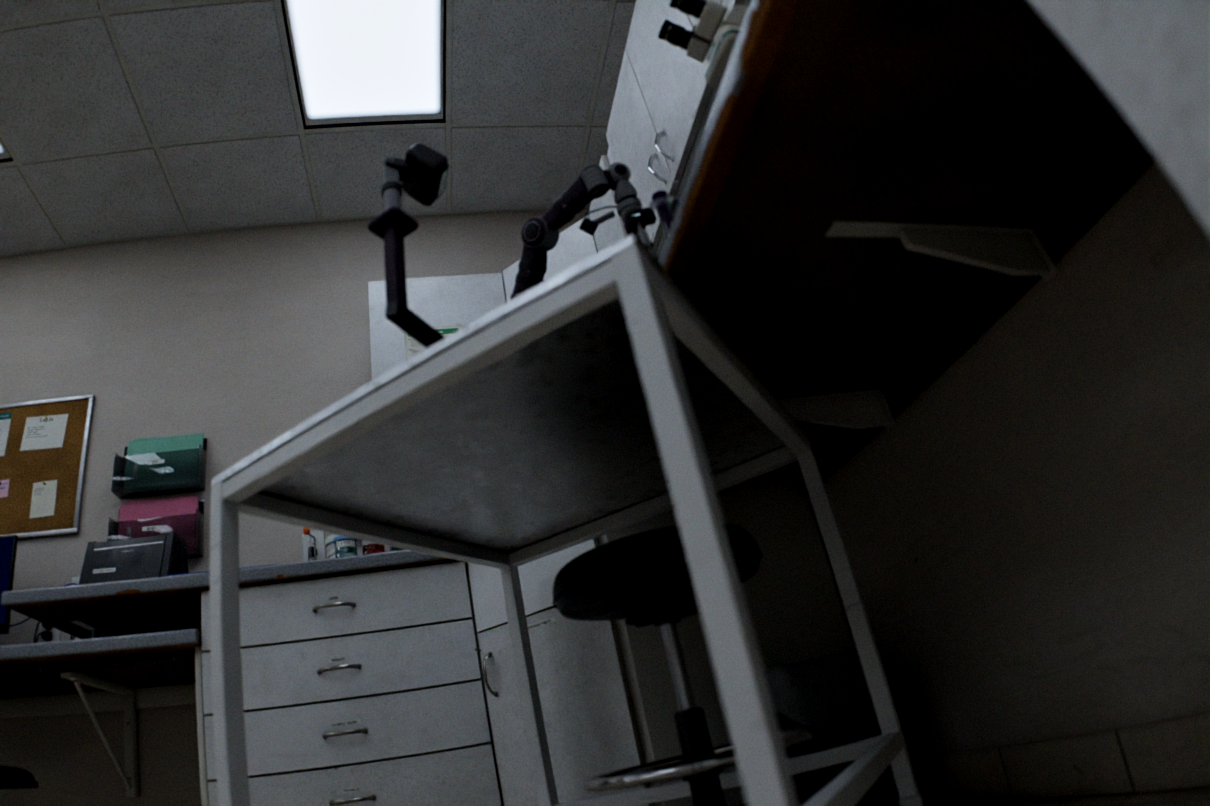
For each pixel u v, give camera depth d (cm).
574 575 111.2
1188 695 80.8
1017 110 75.9
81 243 273.4
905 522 145.2
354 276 295.4
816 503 131.0
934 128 76.9
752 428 126.1
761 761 52.2
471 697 172.0
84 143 230.4
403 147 279.3
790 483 184.0
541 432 109.2
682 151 161.3
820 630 166.5
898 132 76.7
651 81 175.6
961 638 129.5
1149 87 28.5
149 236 282.9
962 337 119.1
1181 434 81.4
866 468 157.8
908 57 66.5
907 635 146.9
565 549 170.4
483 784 162.8
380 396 86.6
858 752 114.2
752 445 133.9
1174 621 83.4
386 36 232.3
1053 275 100.5
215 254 286.8
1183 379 80.3
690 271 94.0
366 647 172.3
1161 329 82.9
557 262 257.6
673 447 64.1
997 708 119.8
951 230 95.9
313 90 244.3
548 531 154.7
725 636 56.7
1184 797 76.7
